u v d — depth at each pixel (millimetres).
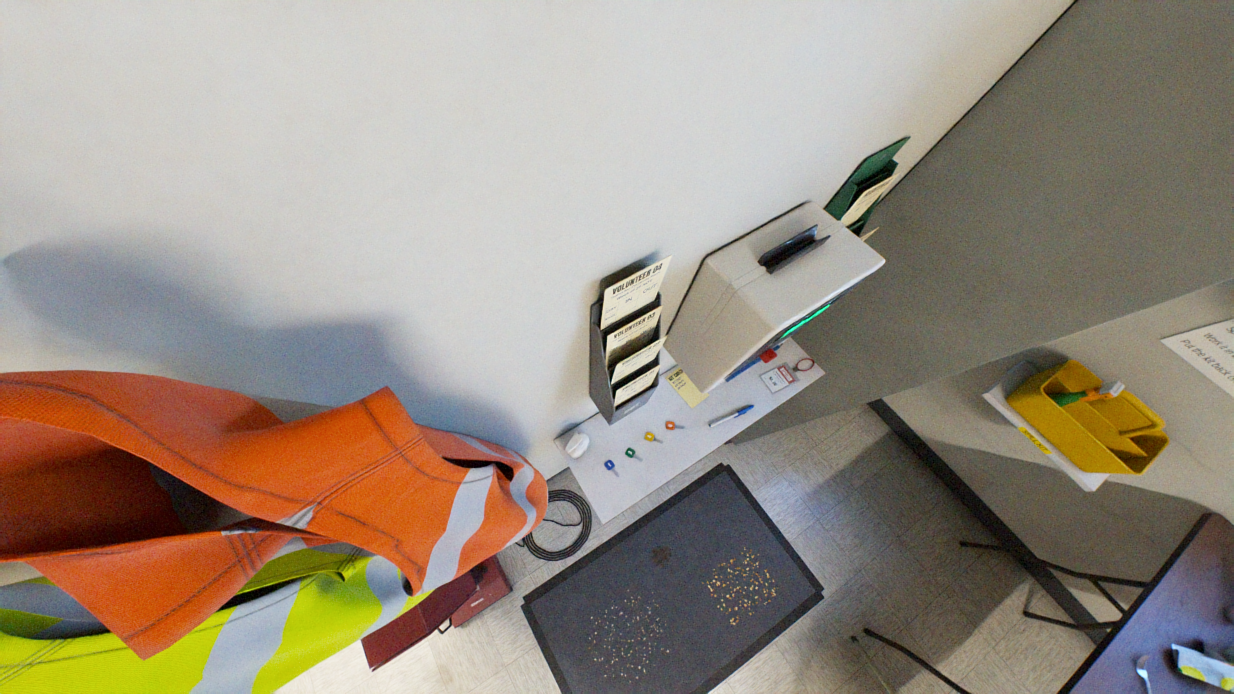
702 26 154
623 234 262
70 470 104
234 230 122
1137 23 314
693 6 144
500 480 358
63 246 99
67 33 71
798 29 184
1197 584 808
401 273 180
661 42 150
